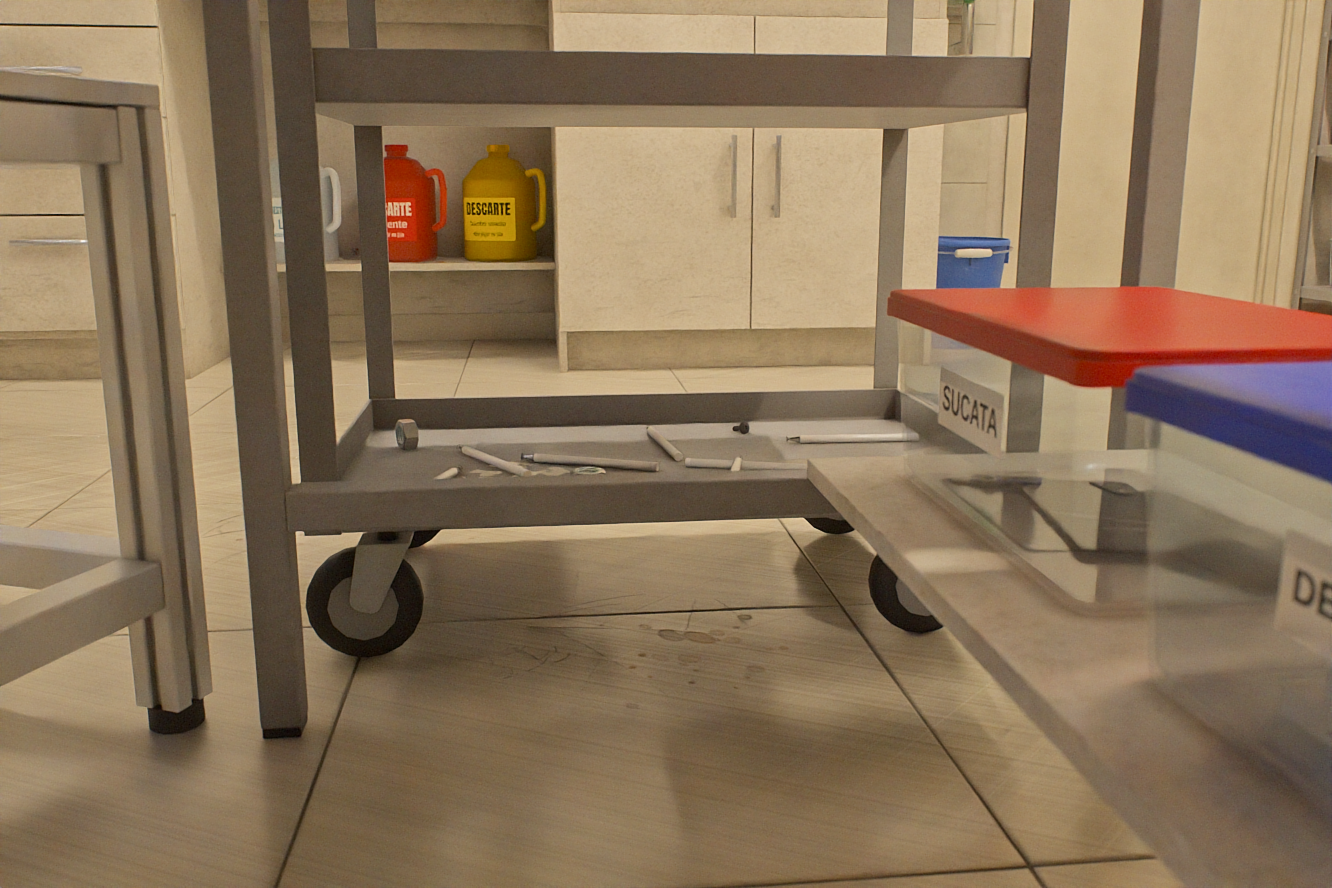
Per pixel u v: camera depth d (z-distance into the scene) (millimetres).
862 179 2515
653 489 871
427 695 955
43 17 2264
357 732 891
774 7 2436
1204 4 3166
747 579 1232
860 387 2370
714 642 1065
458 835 751
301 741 876
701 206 2488
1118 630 544
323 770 833
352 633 1013
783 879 704
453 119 1138
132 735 886
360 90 892
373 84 892
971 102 948
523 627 1100
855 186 2517
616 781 818
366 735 886
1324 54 3126
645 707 933
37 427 1983
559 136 2423
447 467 1169
